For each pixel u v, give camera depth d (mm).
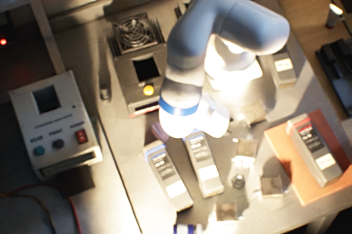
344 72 1989
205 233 1698
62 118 1706
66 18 1873
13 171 1755
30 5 1801
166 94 1486
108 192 1729
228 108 1820
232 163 1763
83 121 1702
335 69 1980
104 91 1779
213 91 1839
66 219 1706
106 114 1821
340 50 1987
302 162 1751
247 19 1400
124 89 1753
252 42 1405
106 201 1721
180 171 1758
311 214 1710
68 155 1670
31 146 1680
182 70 1439
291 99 1826
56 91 1734
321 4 2093
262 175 1750
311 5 2093
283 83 1796
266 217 1710
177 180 1690
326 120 1792
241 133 1793
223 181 1746
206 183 1686
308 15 2080
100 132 1790
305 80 1846
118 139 1794
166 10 1934
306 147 1703
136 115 1797
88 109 1814
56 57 1862
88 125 1698
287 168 1746
